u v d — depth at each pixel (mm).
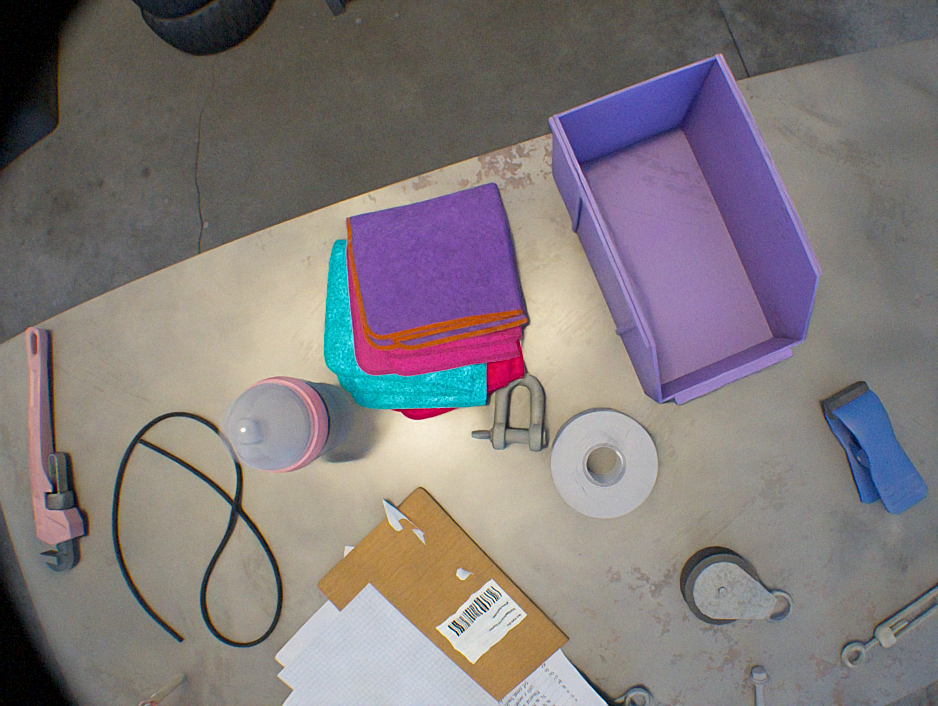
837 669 490
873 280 498
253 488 495
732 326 493
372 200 500
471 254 463
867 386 468
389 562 488
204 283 499
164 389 497
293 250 499
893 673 490
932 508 493
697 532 493
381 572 488
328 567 493
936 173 500
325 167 1349
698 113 450
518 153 501
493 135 1350
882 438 448
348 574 488
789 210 379
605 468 495
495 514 494
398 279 462
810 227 499
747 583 466
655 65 1353
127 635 491
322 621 491
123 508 494
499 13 1357
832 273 498
